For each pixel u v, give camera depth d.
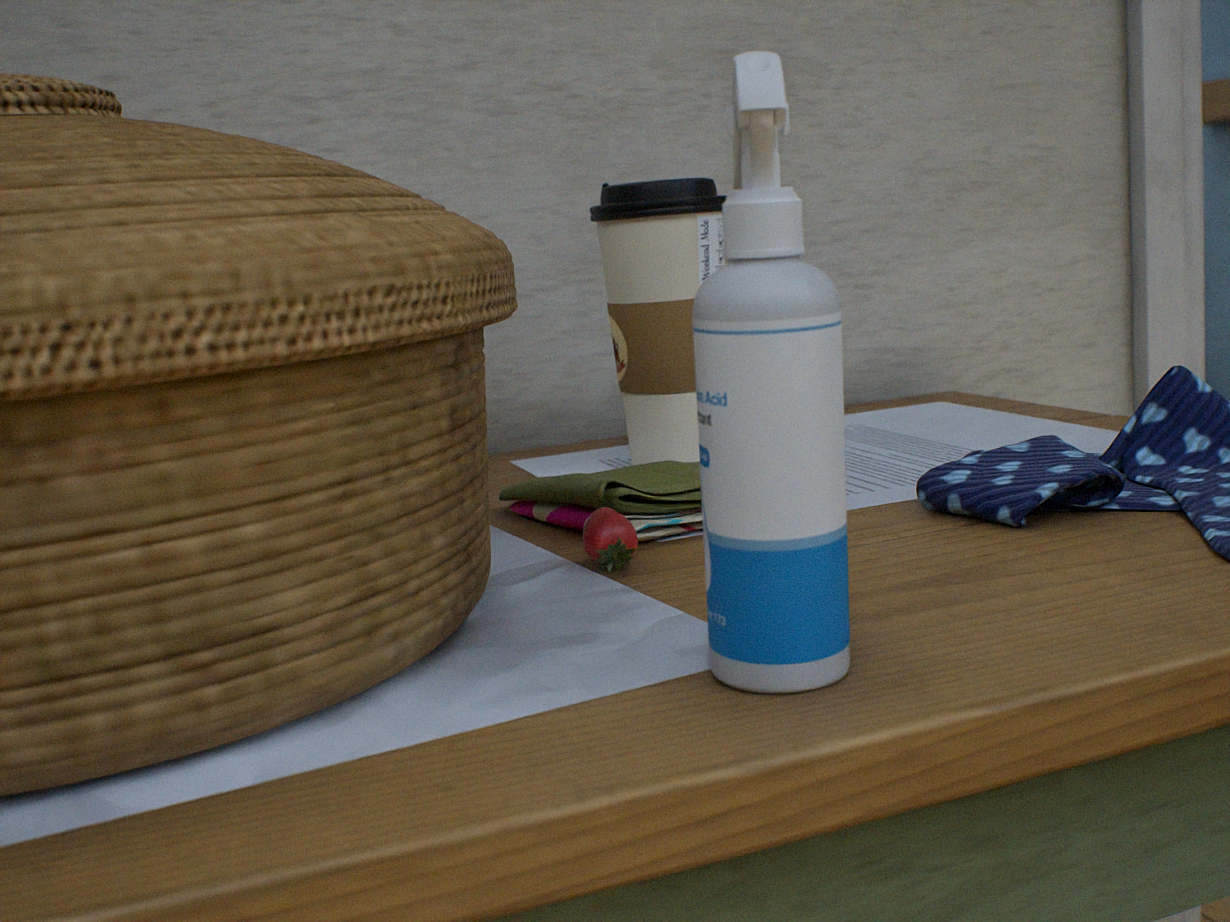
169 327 0.330
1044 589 0.478
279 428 0.368
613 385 0.932
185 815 0.341
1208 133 4.275
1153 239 1.056
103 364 0.323
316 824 0.330
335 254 0.366
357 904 0.314
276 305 0.349
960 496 0.592
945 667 0.406
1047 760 0.382
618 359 0.775
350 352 0.372
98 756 0.354
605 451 0.858
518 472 0.809
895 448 0.783
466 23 0.861
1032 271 1.044
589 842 0.333
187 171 0.380
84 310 0.319
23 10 0.768
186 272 0.334
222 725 0.371
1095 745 0.388
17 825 0.342
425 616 0.429
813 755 0.355
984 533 0.566
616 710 0.393
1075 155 1.043
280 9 0.819
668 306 0.746
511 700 0.408
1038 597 0.469
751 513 0.384
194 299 0.333
